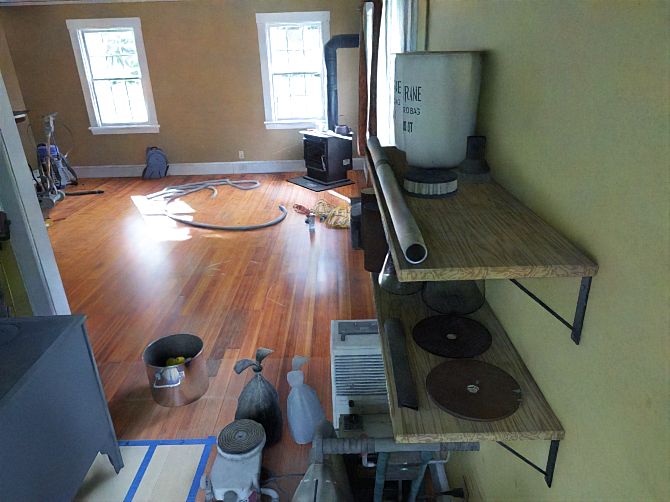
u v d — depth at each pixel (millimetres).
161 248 4683
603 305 700
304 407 2264
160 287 3892
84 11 6650
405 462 1115
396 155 1467
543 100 885
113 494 2061
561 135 817
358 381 2106
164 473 2156
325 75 6427
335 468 1526
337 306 3513
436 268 707
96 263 4389
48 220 5362
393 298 1287
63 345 1762
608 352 690
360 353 2047
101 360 2977
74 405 1819
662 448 578
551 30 845
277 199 6127
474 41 1321
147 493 2060
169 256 4490
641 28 596
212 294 3751
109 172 7520
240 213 5636
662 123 562
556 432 828
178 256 4483
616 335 669
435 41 1846
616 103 653
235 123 7246
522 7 974
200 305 3592
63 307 2858
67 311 2898
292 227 5130
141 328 3313
